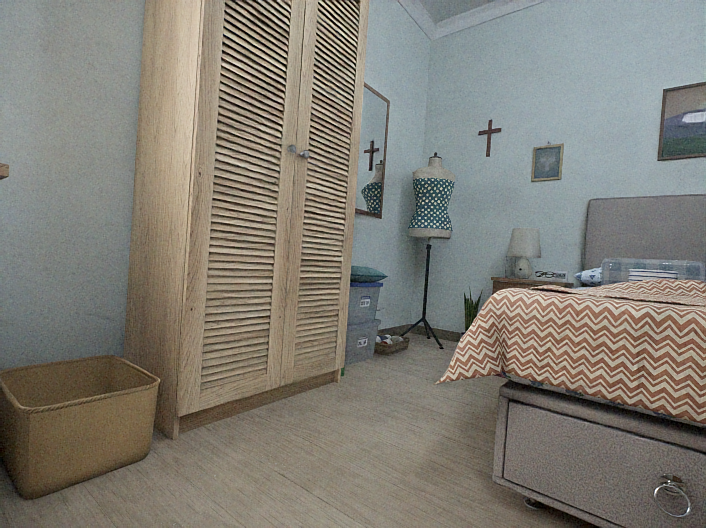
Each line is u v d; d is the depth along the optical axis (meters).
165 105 1.281
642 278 1.333
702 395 0.695
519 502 0.981
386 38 2.756
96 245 1.357
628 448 0.783
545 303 0.867
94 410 0.934
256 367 1.402
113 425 0.973
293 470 1.056
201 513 0.857
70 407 0.893
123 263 1.432
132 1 1.399
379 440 1.271
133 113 1.427
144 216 1.357
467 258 3.038
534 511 0.949
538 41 2.756
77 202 1.302
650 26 2.350
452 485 1.037
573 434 0.846
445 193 2.817
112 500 0.880
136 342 1.364
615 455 0.797
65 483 0.904
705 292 1.178
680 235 2.158
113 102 1.371
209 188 1.197
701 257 2.101
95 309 1.367
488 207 2.945
